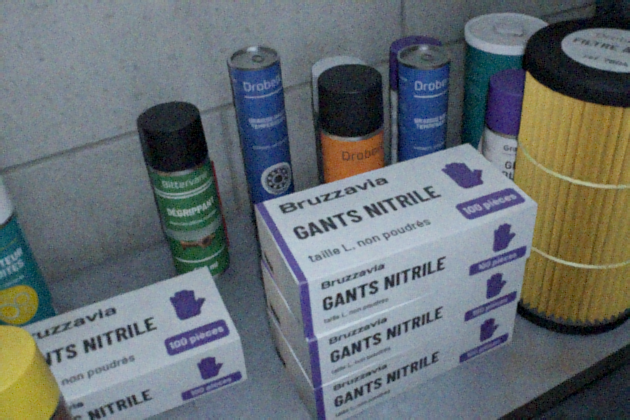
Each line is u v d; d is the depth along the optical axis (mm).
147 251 804
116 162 742
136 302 650
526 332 678
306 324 517
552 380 628
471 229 539
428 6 848
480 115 841
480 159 615
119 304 648
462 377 636
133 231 799
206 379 618
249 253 794
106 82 691
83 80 677
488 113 711
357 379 579
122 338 612
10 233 620
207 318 629
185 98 745
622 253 618
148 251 804
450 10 869
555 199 603
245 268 773
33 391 417
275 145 725
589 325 661
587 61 547
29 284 655
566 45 574
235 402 622
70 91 676
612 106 524
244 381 642
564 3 966
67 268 778
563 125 556
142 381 583
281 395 627
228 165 819
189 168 672
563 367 640
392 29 838
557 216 605
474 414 602
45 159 699
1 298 642
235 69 674
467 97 851
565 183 584
